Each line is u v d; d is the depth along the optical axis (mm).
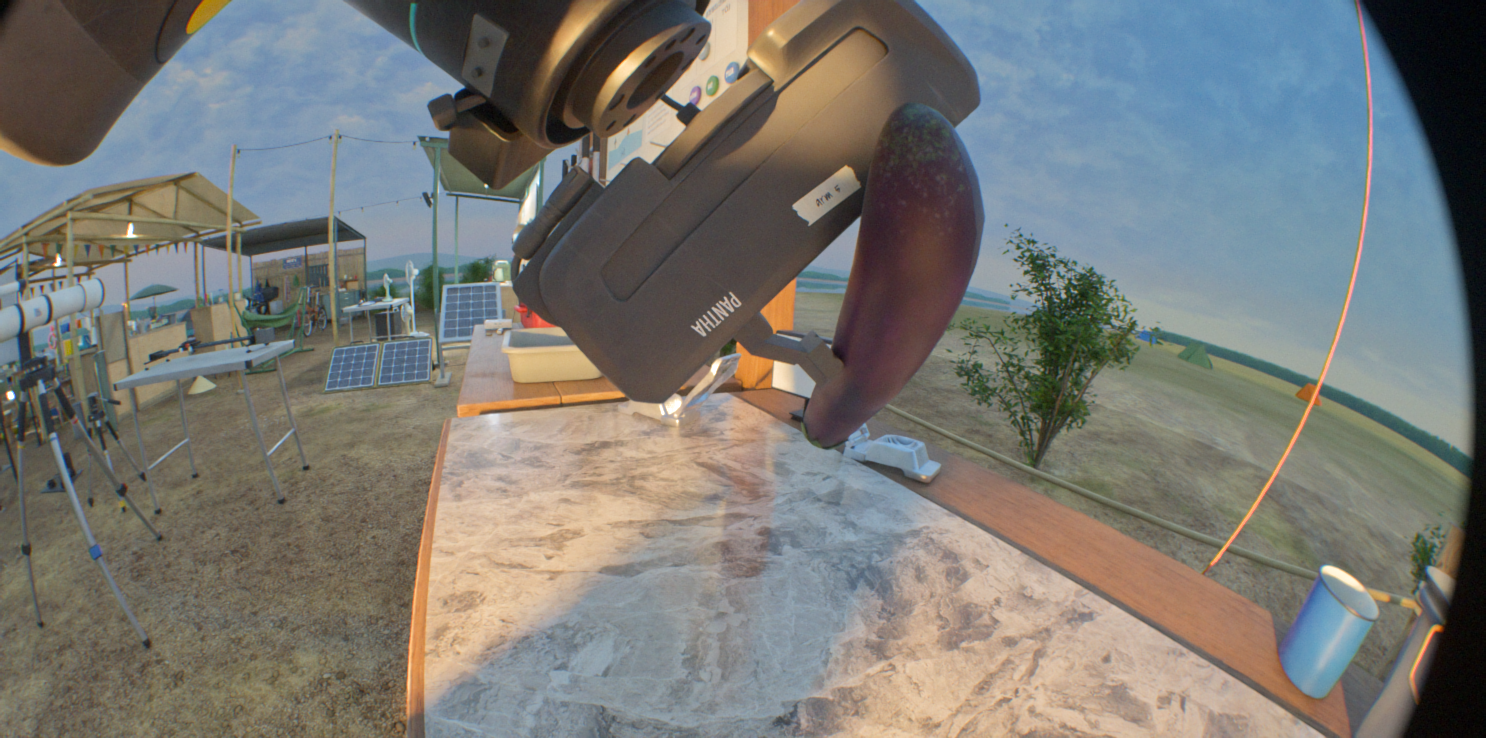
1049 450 2651
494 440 559
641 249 158
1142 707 140
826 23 113
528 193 5891
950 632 250
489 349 1213
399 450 2333
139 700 403
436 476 454
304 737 628
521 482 452
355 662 912
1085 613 238
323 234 8716
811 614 281
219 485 1608
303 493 1719
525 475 469
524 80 112
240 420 2561
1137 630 203
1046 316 1932
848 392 195
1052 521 380
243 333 5119
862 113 132
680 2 116
